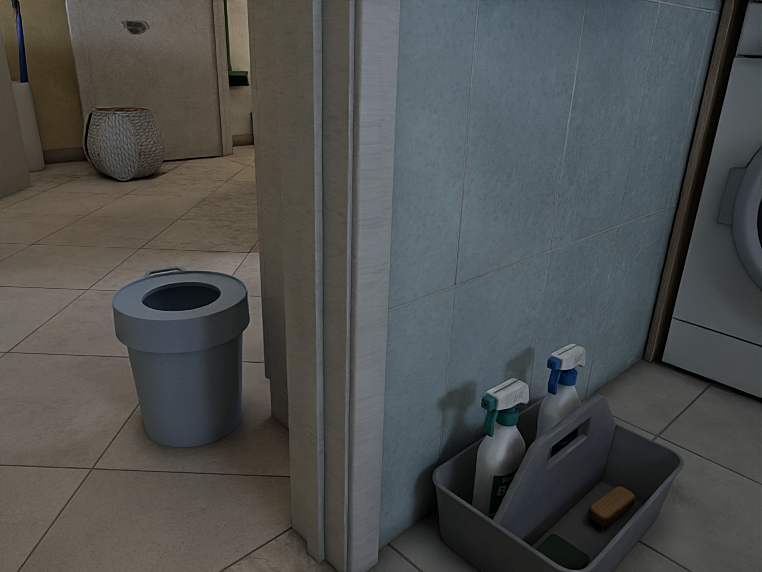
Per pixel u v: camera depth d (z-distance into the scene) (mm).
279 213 1023
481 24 716
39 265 1982
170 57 3579
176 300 1211
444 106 713
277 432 1172
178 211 2670
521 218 910
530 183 898
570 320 1142
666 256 1415
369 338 720
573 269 1086
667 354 1455
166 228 2427
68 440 1127
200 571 858
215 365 1076
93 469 1054
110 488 1011
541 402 1096
